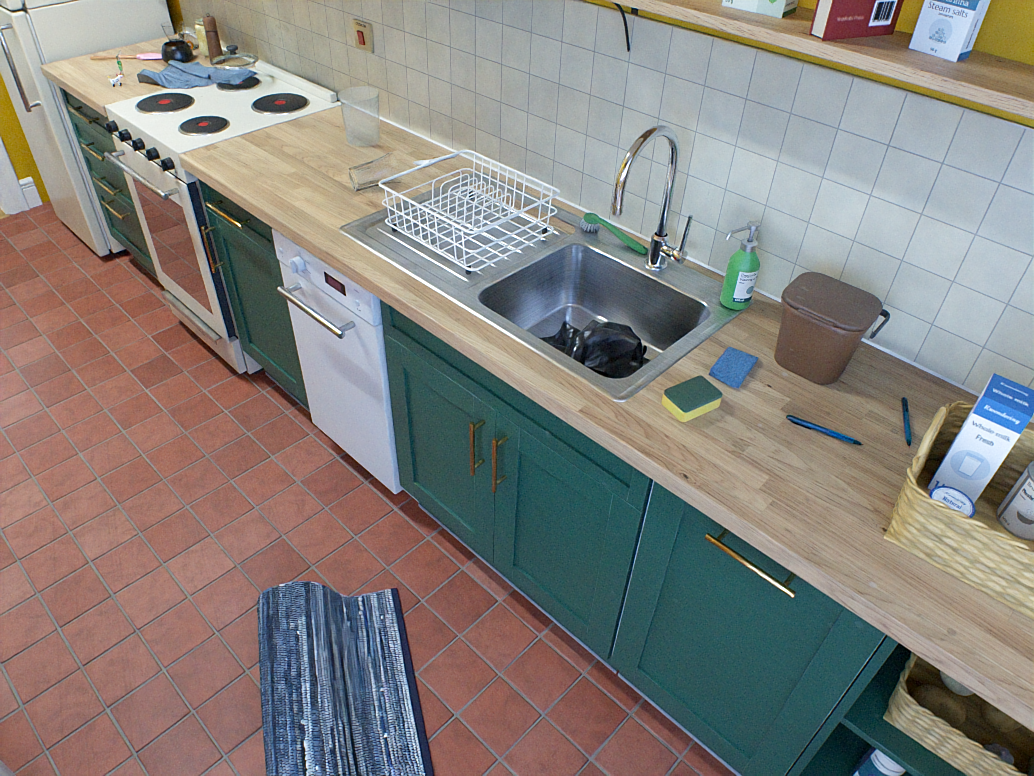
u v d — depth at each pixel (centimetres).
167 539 218.9
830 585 108.8
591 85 172.1
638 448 127.2
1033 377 131.7
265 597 191.4
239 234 217.0
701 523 129.5
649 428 131.0
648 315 174.2
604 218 188.8
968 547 103.5
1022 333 129.7
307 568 213.2
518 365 143.3
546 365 143.6
